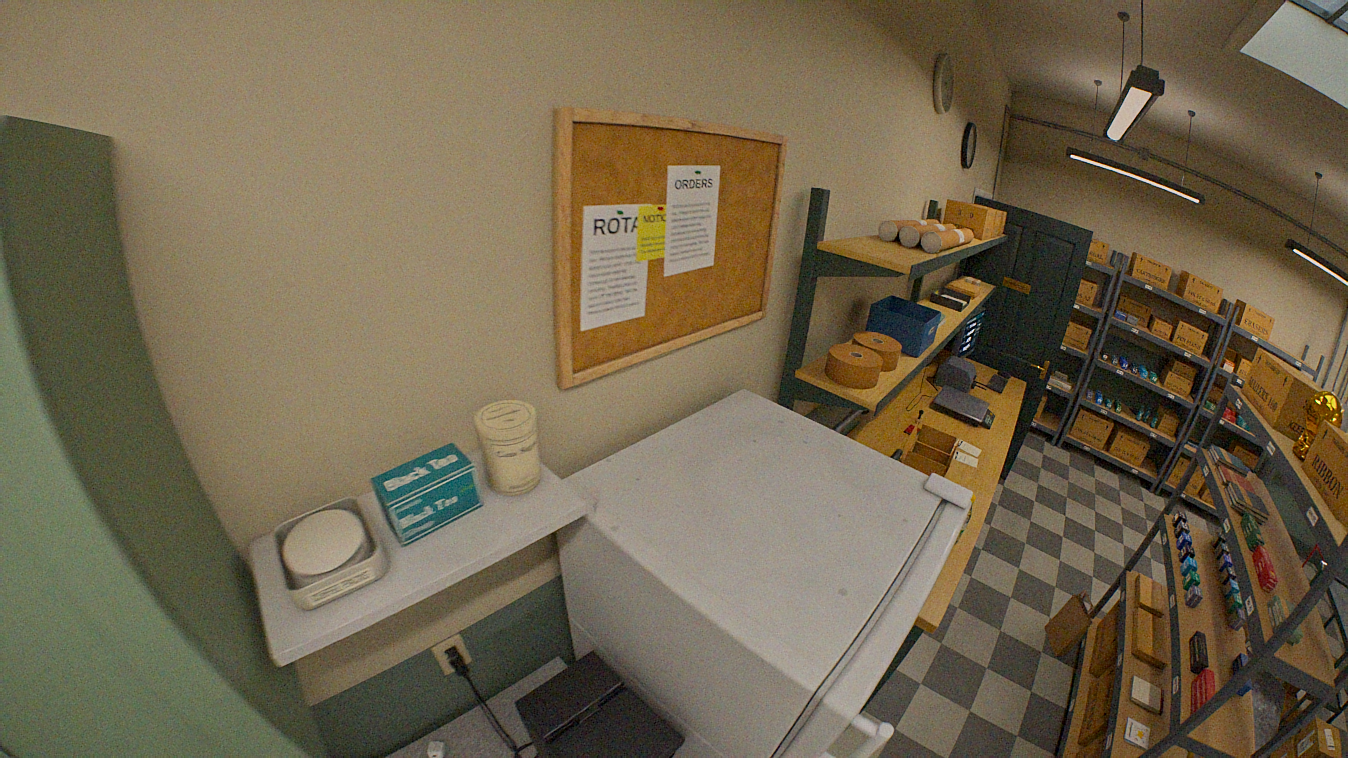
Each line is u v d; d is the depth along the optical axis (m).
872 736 0.495
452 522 0.587
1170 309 2.893
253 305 0.416
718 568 0.684
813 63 1.013
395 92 0.449
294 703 0.370
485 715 0.917
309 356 0.493
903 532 0.759
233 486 0.446
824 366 1.411
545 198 0.672
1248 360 2.199
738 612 0.612
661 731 0.678
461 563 0.528
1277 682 0.649
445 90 0.494
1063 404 3.941
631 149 0.730
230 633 0.300
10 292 0.075
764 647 0.560
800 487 0.866
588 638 0.971
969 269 3.141
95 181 0.181
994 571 2.463
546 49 0.564
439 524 0.570
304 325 0.476
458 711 0.920
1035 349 2.909
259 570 0.440
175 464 0.326
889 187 1.621
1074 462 3.546
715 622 0.598
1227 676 0.663
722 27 0.769
